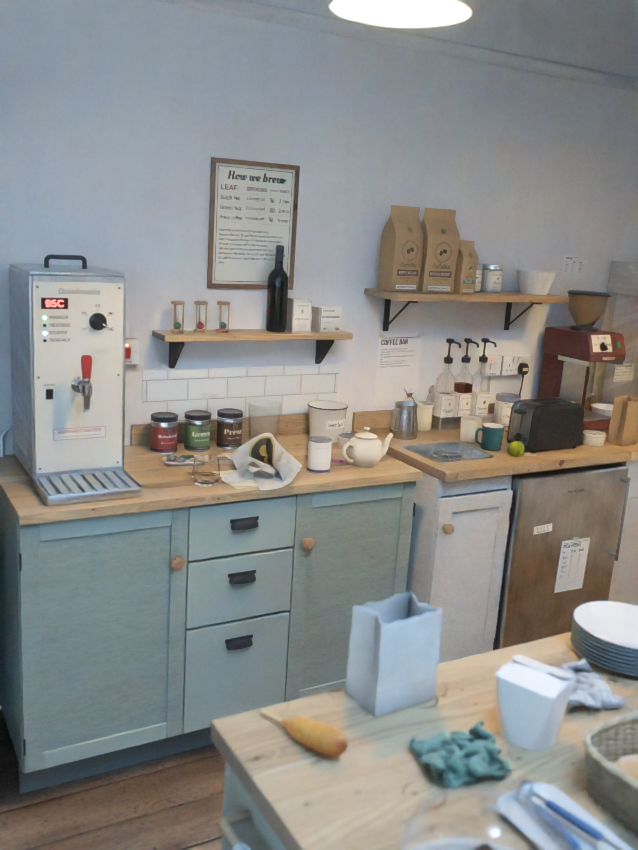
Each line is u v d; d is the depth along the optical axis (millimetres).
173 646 2539
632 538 3432
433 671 1440
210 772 2633
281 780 1223
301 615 2745
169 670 2552
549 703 1292
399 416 3219
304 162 2980
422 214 3272
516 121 3384
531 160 3467
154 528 2424
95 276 2377
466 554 3000
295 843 1111
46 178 2579
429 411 3370
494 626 3149
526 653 1640
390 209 3196
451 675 1541
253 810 1278
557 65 3383
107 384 2457
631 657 1555
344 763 1270
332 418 3074
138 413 2902
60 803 2455
